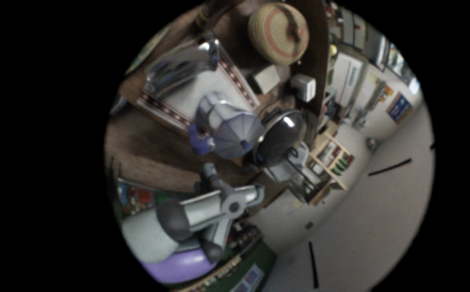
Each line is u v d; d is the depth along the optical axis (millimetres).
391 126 1173
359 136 2439
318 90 406
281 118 419
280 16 65
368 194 1294
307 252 1422
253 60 217
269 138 432
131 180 378
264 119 382
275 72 273
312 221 2226
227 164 1793
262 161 522
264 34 108
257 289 736
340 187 1101
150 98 91
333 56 319
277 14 59
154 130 529
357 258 436
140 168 504
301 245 1887
